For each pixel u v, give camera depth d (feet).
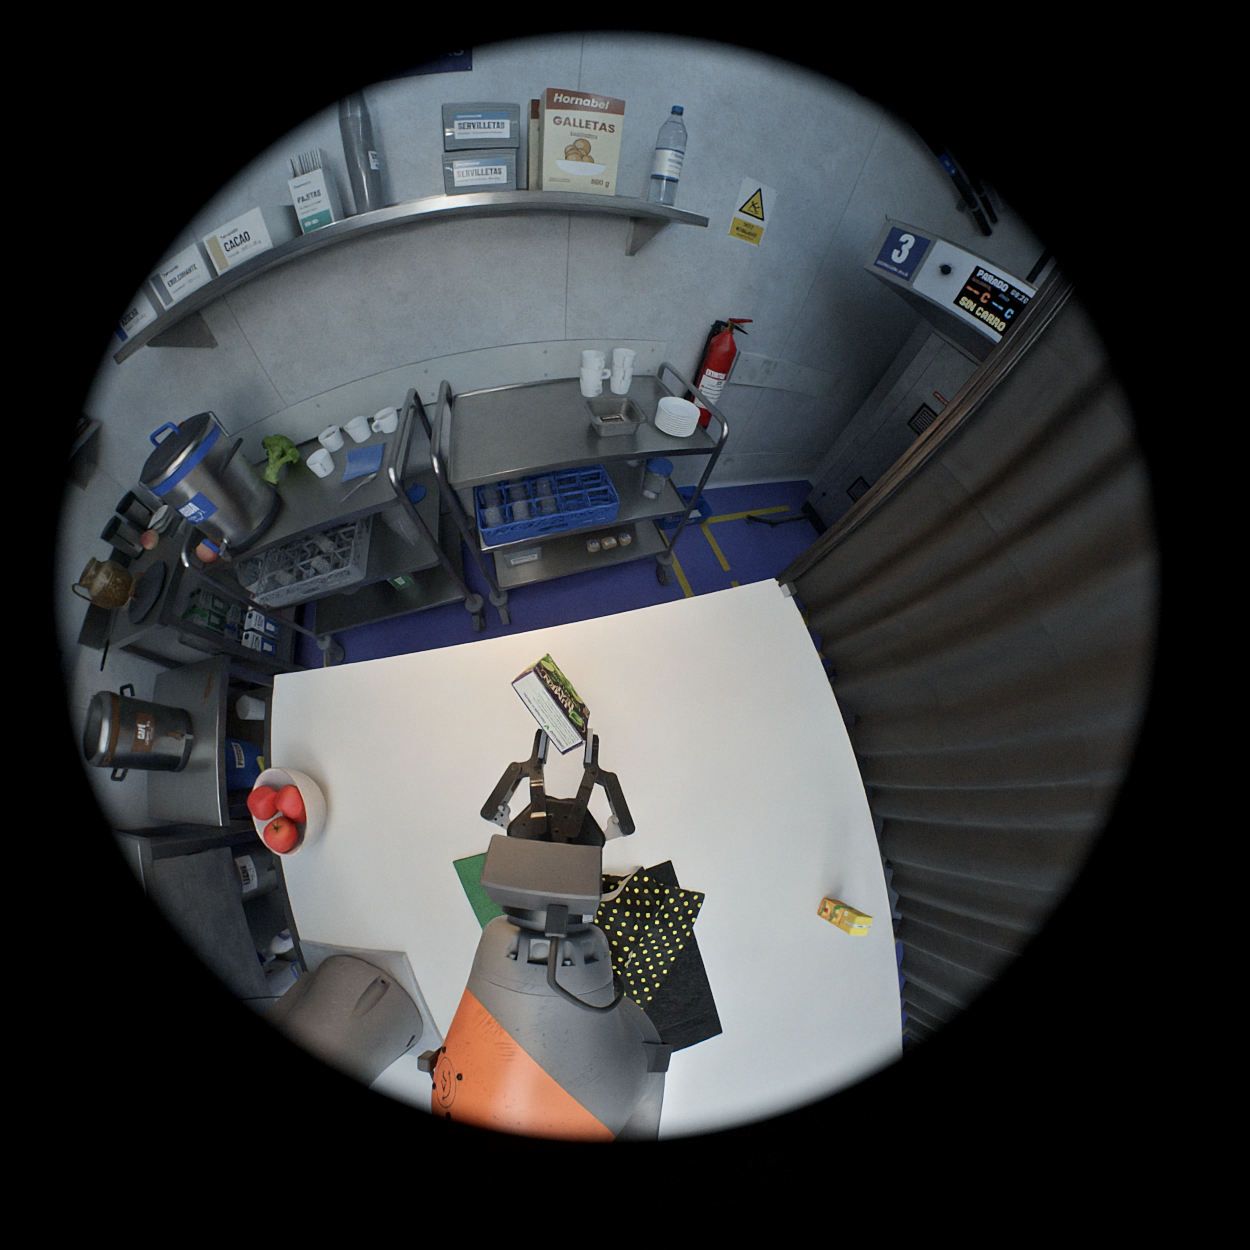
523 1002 0.252
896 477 1.124
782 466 6.790
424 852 1.168
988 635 0.802
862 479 4.895
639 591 5.293
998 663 0.777
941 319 1.587
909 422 3.522
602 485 3.814
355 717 1.455
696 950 1.011
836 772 1.589
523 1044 0.178
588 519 3.422
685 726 1.701
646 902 1.101
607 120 0.732
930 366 2.751
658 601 5.242
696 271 2.508
